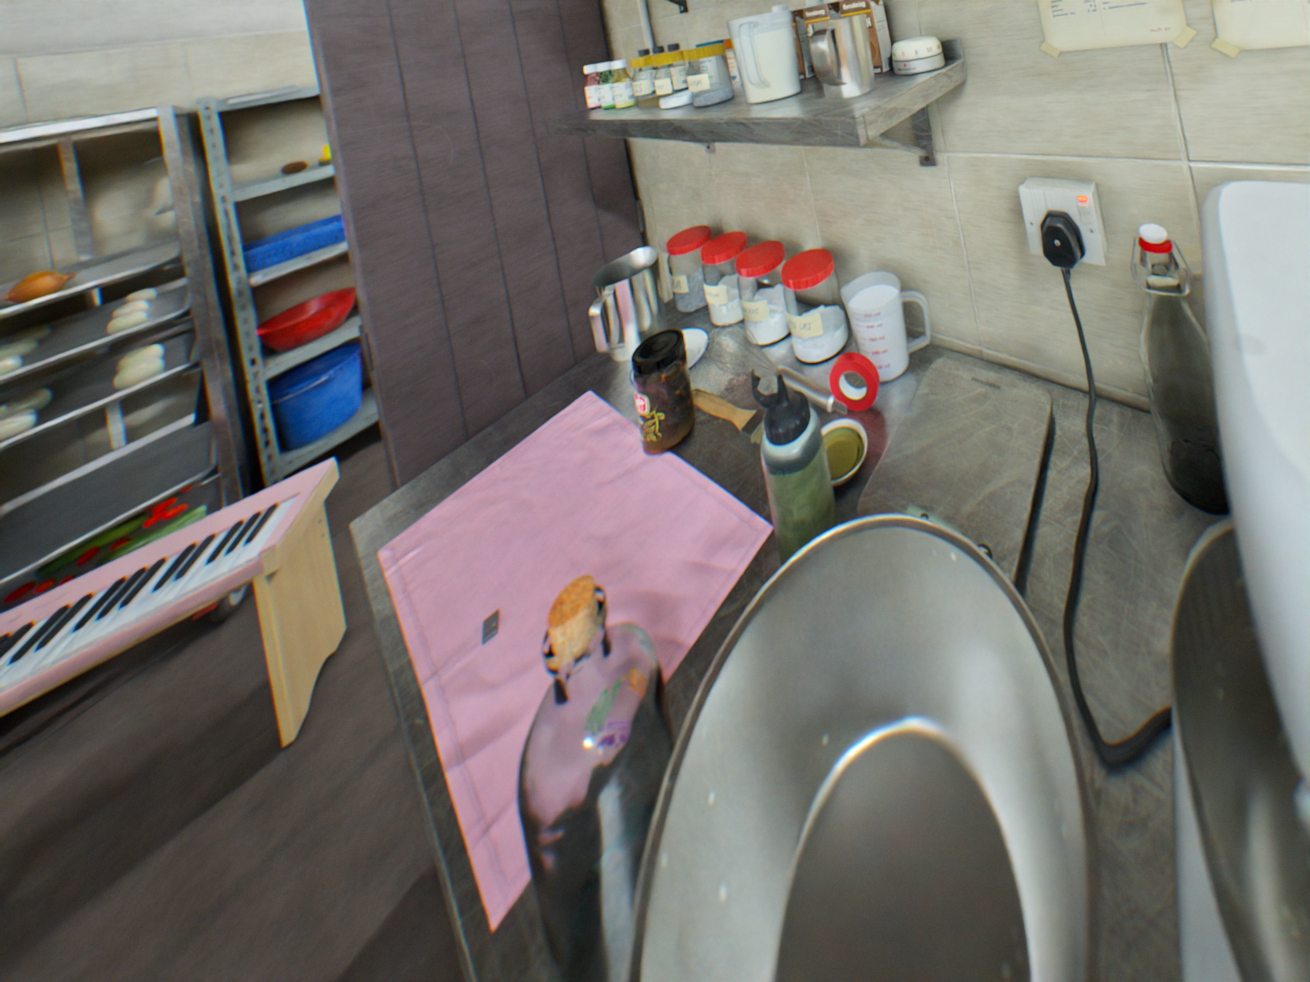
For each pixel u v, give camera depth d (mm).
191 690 1112
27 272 1431
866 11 620
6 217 1420
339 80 799
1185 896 242
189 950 758
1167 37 487
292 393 1654
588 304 1050
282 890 800
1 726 1111
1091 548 416
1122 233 533
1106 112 530
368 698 1035
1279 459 168
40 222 1459
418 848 817
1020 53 580
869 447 550
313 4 789
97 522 1207
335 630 1141
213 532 1047
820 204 813
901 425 552
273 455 1583
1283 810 237
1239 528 174
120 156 1583
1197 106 479
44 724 1099
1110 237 541
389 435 782
